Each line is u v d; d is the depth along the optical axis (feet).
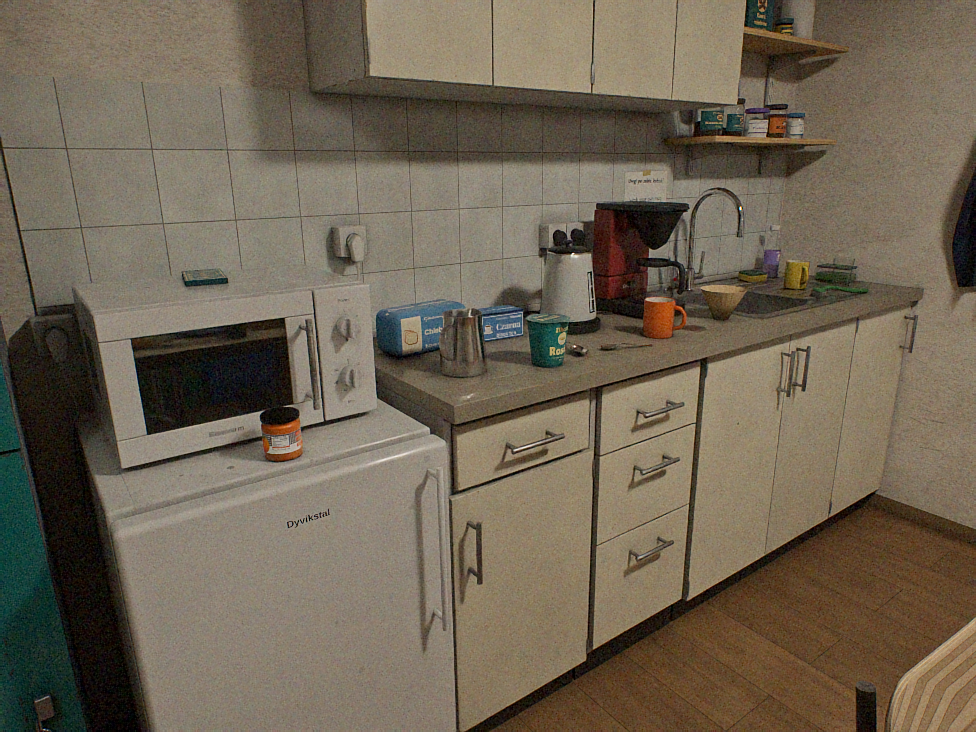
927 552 7.724
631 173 7.167
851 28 7.961
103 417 3.917
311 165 5.112
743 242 8.664
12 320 4.230
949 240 7.526
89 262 4.388
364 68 4.249
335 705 3.948
